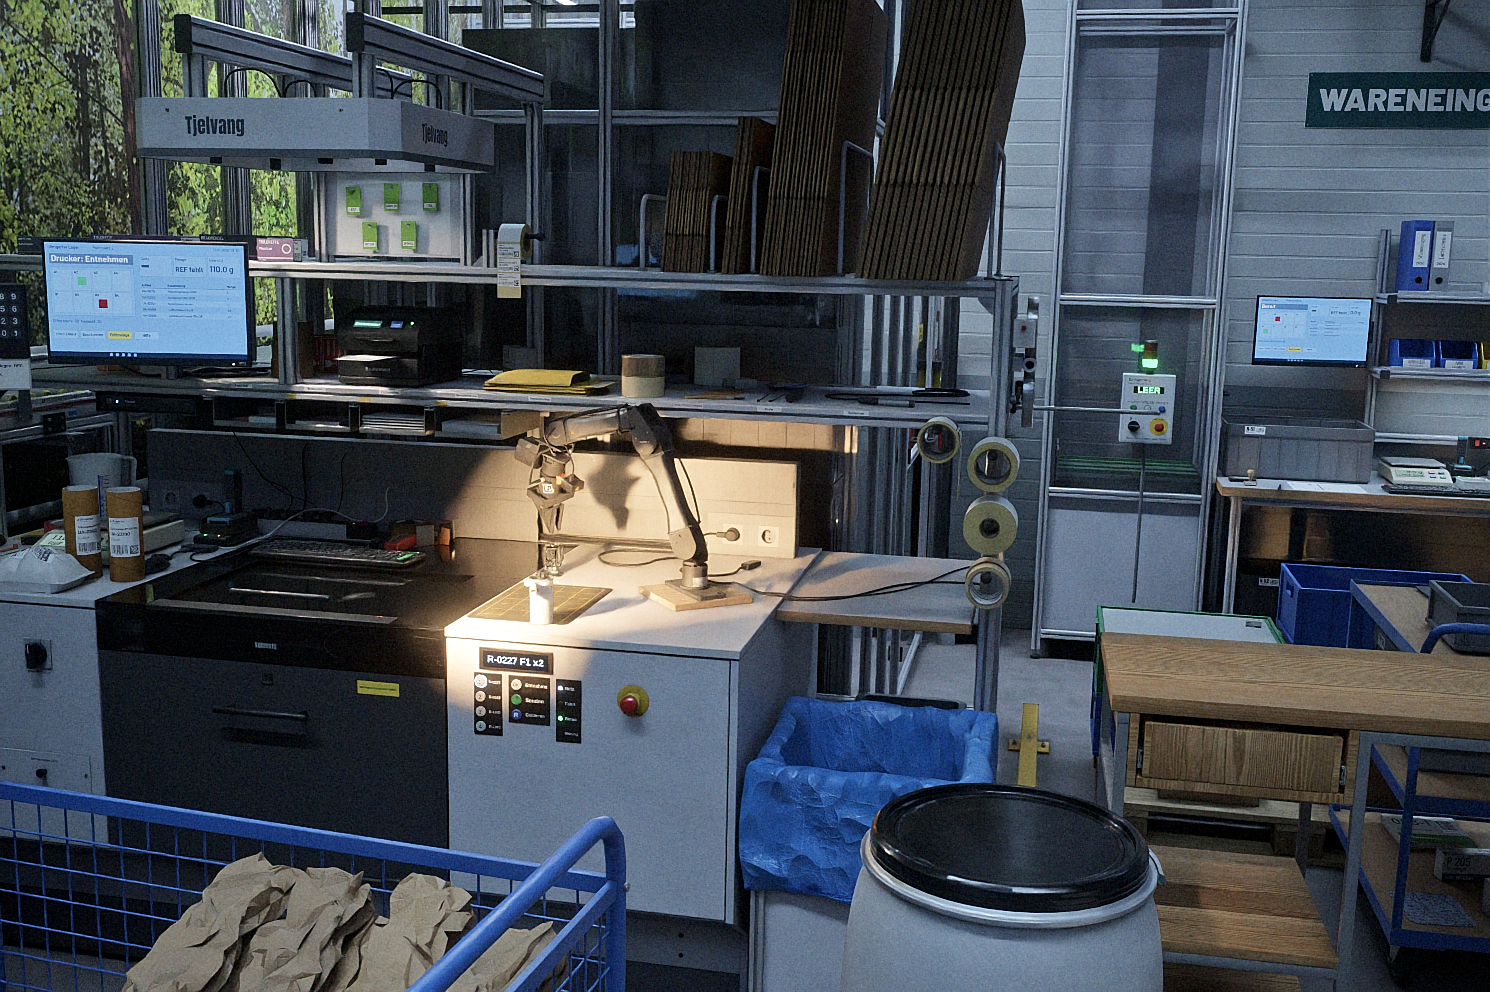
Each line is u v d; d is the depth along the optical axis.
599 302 4.263
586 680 3.144
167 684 3.363
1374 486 6.305
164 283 3.684
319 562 3.802
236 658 3.310
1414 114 6.504
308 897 1.992
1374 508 6.140
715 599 3.424
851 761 3.517
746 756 3.205
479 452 4.107
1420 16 6.439
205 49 3.188
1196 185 6.744
